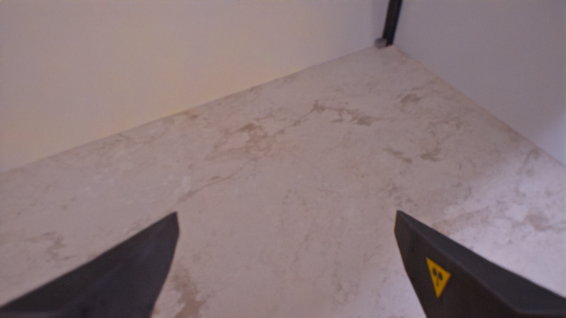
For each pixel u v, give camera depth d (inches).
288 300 15.10
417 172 19.53
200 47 21.71
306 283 15.56
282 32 23.78
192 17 20.15
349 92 24.87
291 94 25.10
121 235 17.83
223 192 19.35
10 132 19.90
